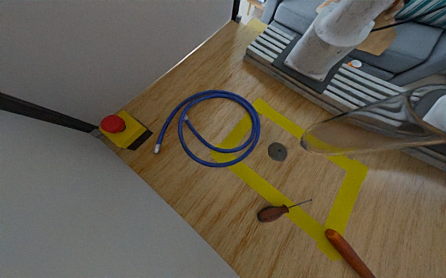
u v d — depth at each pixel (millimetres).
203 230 248
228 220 255
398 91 331
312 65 301
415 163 315
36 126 192
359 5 223
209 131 314
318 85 319
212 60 388
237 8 416
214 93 347
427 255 261
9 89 185
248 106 330
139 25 243
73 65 210
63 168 156
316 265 242
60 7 174
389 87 333
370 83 334
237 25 444
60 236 102
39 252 90
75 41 197
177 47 339
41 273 85
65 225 109
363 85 339
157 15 257
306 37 287
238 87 361
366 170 303
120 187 195
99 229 123
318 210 270
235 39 422
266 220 238
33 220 101
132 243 134
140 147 293
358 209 276
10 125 166
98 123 300
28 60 180
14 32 165
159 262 138
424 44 1082
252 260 238
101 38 214
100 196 155
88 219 124
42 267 87
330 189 285
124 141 242
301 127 331
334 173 297
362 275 228
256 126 319
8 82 181
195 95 332
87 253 104
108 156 252
